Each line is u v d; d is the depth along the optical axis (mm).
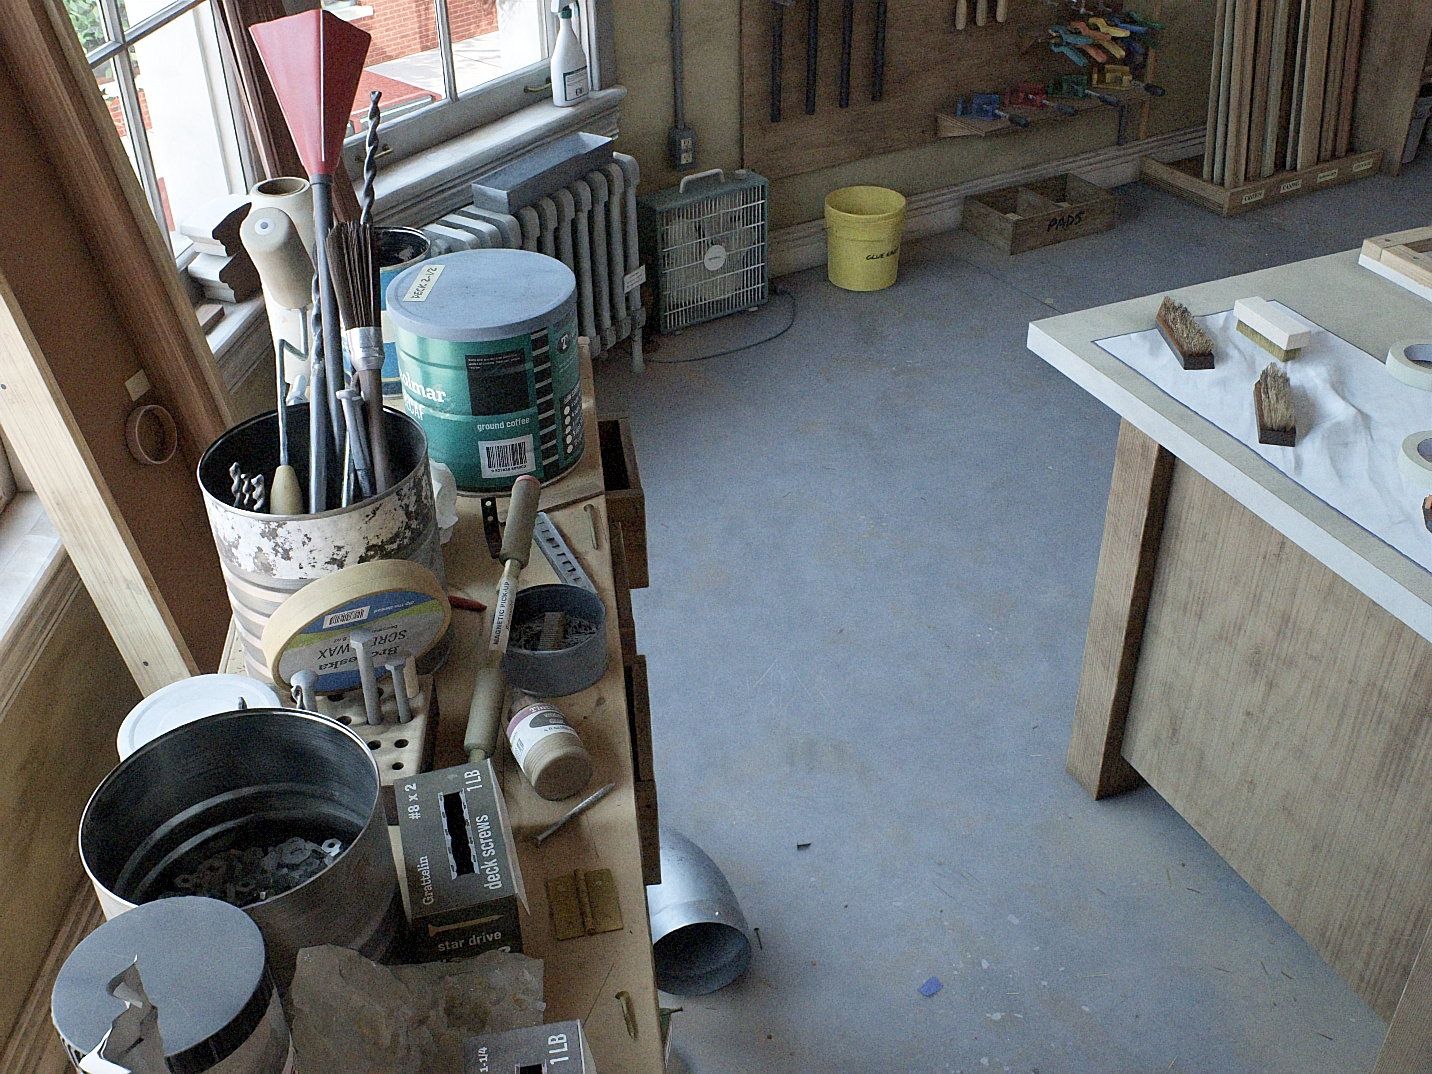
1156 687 2358
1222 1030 2154
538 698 1037
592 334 3636
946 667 2856
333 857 893
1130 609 2314
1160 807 2536
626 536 1489
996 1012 2187
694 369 3883
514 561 1103
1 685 1980
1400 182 4967
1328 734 2010
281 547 989
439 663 1110
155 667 2022
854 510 3317
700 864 2228
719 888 2198
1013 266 4409
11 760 2027
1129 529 2260
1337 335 2115
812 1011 2193
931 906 2359
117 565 1930
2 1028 1982
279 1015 745
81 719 2254
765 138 4111
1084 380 2068
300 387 1449
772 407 3710
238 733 869
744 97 4010
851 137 4268
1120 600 2329
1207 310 2188
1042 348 2144
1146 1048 2130
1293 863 2145
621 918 907
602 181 3478
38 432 1835
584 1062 752
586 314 3604
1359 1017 2168
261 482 950
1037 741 2678
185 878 885
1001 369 3867
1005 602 3027
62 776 2185
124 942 692
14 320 1745
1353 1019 2162
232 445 1075
